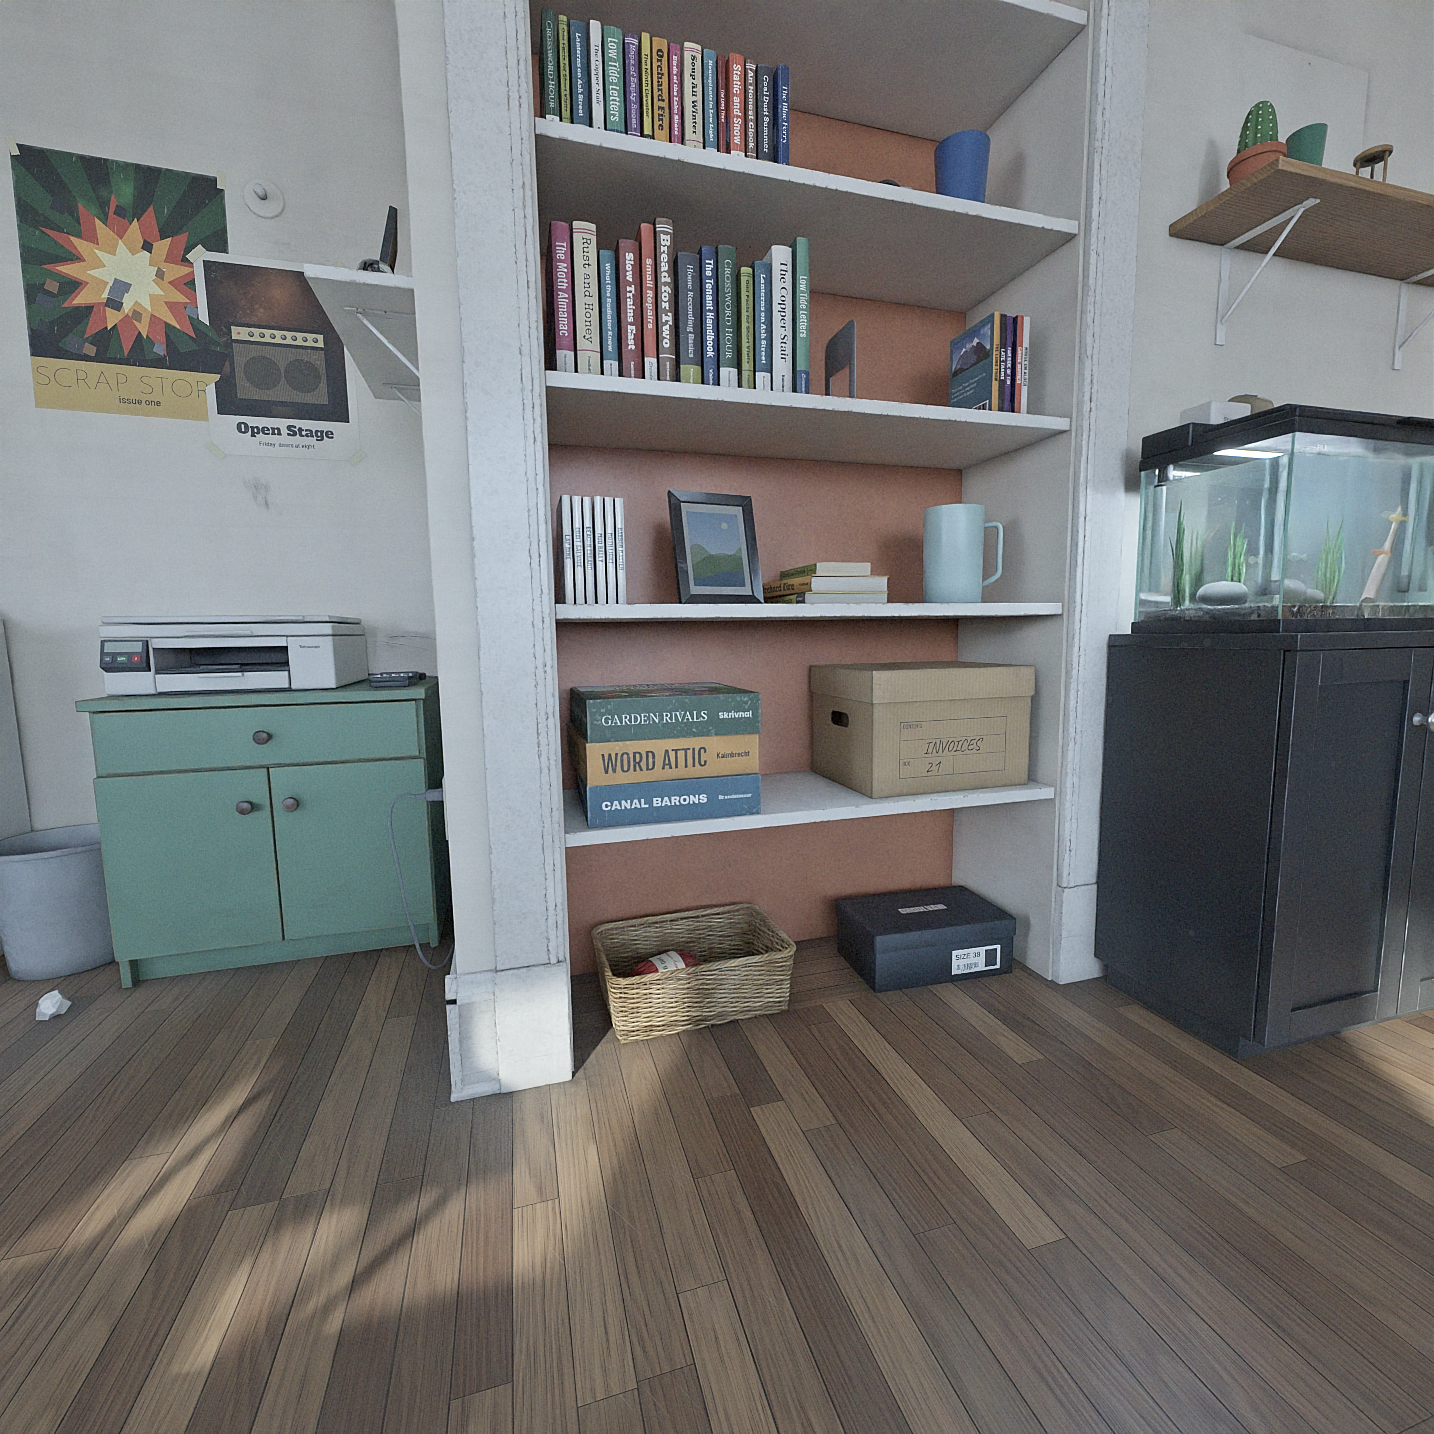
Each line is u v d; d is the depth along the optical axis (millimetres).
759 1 1160
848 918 1477
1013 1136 983
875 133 1459
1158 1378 664
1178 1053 1168
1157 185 1287
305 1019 1311
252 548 1804
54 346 1643
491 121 944
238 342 1746
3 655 1650
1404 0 1411
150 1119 1044
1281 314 1406
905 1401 648
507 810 1049
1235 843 1119
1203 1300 740
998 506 1493
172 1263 802
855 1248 809
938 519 1347
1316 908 1102
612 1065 1158
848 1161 941
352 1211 871
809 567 1279
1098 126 1216
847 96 1369
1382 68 1413
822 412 1168
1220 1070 1122
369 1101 1077
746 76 1105
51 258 1624
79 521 1693
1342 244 1343
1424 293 1516
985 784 1368
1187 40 1272
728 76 1102
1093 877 1396
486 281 963
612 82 1048
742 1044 1211
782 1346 699
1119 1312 729
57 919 1468
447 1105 1065
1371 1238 812
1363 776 1100
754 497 1468
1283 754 1044
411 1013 1326
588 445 1351
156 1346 708
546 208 1156
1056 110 1290
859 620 1570
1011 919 1428
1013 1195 881
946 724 1327
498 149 950
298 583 1842
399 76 1785
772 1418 635
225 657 1610
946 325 1554
